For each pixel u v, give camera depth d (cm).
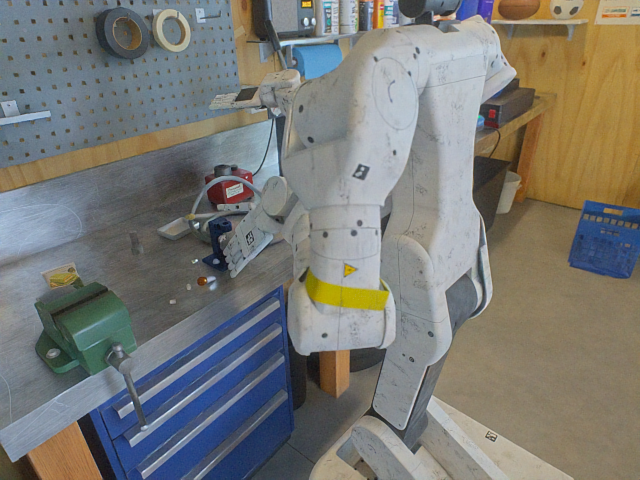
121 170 130.6
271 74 125.1
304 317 49.9
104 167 126.3
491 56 69.9
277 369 136.9
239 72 157.0
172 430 107.4
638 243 240.3
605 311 223.0
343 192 46.2
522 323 216.1
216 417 115.6
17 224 112.7
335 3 173.0
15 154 108.1
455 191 70.0
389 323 51.7
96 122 121.1
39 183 114.0
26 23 102.1
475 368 190.1
